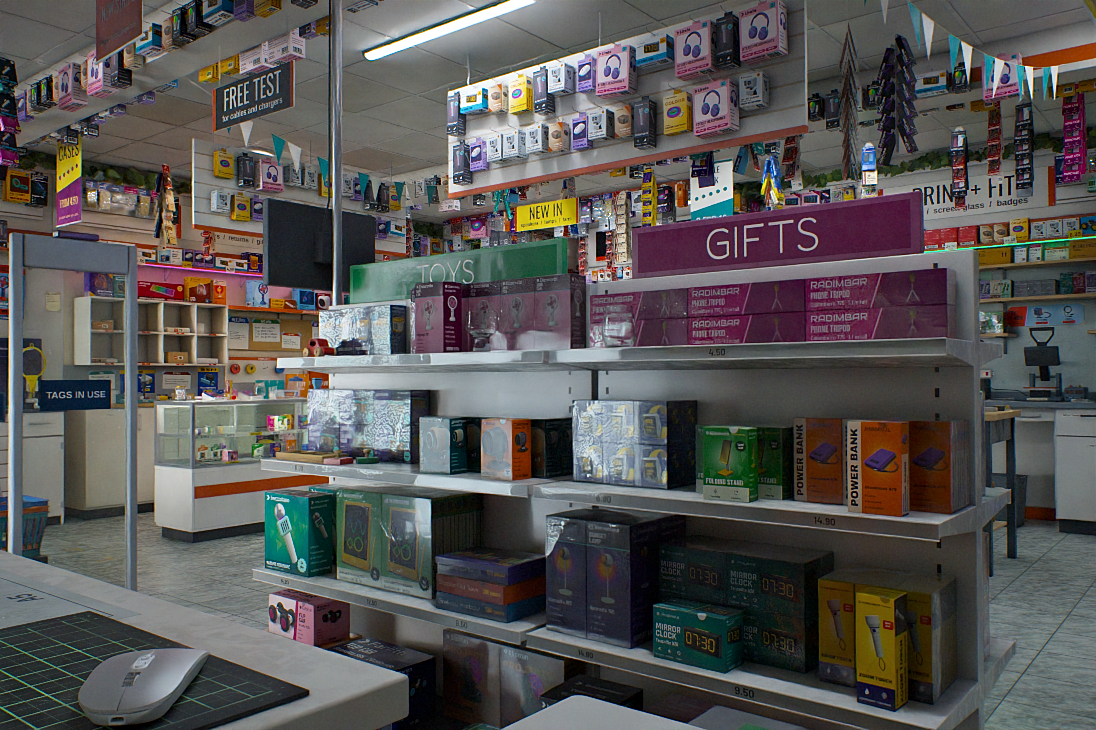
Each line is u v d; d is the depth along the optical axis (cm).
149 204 748.6
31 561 94.6
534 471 222.1
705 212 701.2
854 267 185.8
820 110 529.2
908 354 159.4
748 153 454.7
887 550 181.1
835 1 423.7
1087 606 413.4
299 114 600.3
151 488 721.4
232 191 614.5
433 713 246.2
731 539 202.1
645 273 219.8
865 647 158.7
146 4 422.6
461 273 260.2
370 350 273.7
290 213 292.6
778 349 175.1
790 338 186.8
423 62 502.6
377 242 715.6
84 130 530.1
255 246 844.1
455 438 231.4
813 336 183.6
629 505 190.1
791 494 183.3
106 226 733.5
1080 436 596.0
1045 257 644.9
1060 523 607.5
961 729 172.0
